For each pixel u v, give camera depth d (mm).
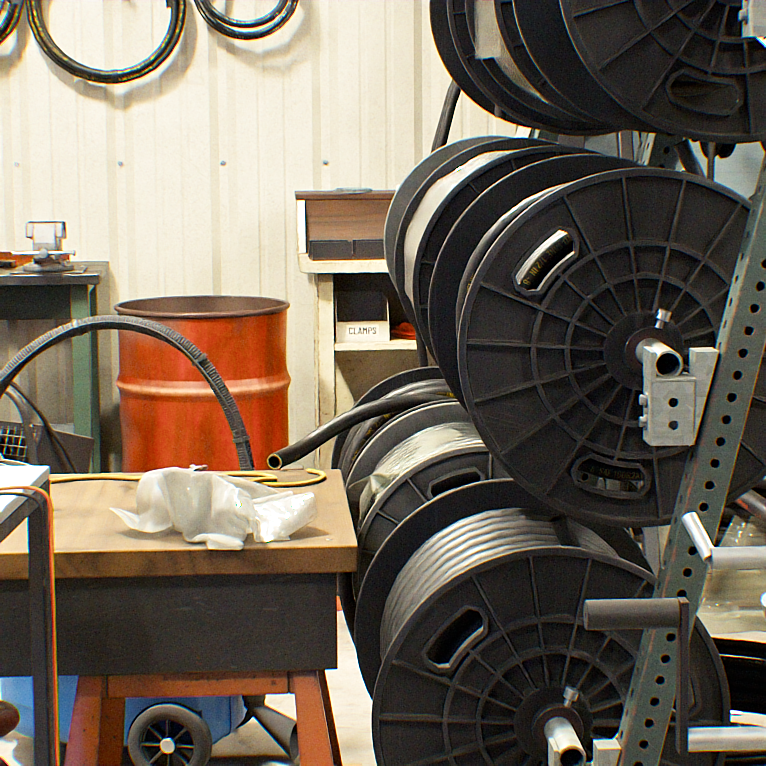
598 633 2679
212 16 6516
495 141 3815
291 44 6680
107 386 6789
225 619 3209
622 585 2673
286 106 6709
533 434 2641
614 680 2675
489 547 2868
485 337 2622
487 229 3042
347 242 6197
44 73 6645
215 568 3172
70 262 6658
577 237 2600
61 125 6670
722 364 2454
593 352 2629
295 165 6731
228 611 3208
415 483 3449
